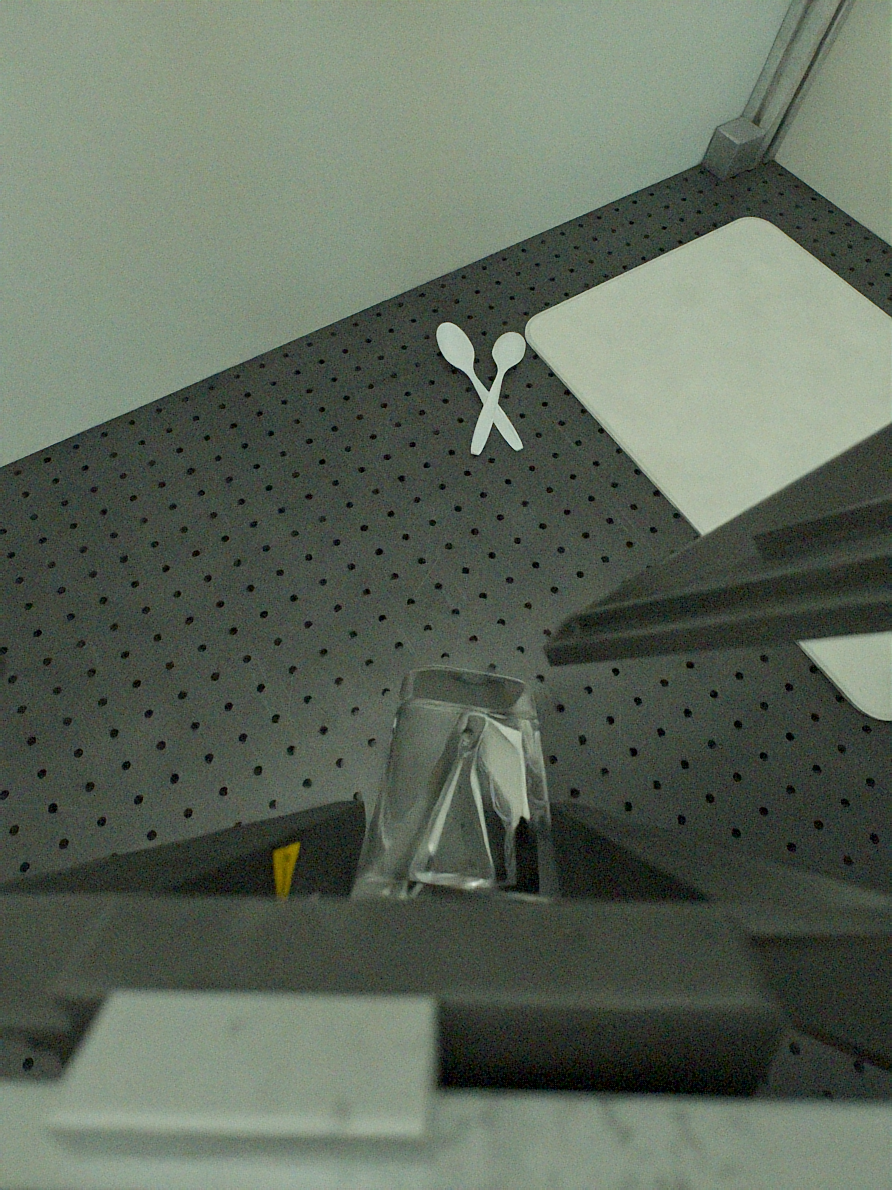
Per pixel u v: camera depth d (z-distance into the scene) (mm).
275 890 73
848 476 94
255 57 297
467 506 403
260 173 345
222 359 443
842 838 318
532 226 508
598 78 420
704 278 494
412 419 434
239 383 447
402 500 405
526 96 400
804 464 416
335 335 473
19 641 361
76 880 51
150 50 272
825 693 351
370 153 372
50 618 368
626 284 490
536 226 511
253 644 361
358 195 392
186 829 318
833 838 318
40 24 246
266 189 355
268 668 355
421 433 429
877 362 456
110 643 361
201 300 392
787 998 99
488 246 499
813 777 331
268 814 321
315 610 371
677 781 329
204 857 61
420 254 464
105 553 387
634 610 93
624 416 432
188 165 321
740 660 359
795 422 431
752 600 78
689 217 531
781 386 445
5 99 259
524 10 351
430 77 354
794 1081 274
